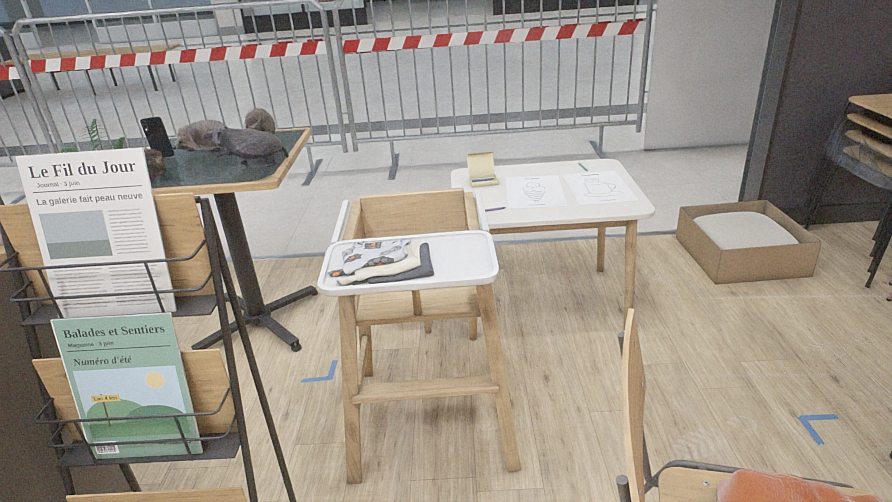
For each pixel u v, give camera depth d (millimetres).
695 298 2388
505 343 2213
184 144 2108
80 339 1008
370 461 1756
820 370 1967
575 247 2835
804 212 2838
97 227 973
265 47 3621
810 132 2657
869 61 2505
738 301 2349
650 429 1791
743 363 2024
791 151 2700
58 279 999
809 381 1925
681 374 1997
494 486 1646
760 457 1671
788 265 2433
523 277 2623
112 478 1385
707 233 2579
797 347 2078
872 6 2399
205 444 1098
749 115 3832
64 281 1000
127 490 1441
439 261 1326
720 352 2083
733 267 2427
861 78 2540
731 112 3822
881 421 1756
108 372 1027
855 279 2429
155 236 976
